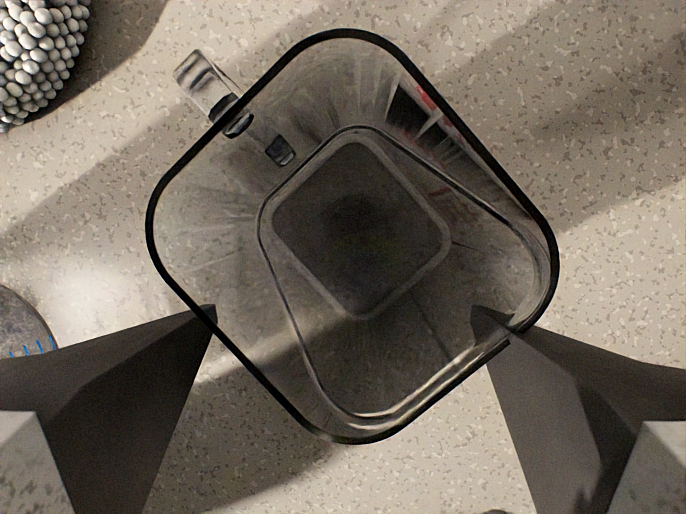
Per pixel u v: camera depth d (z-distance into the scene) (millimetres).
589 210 160
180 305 174
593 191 159
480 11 152
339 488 182
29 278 176
